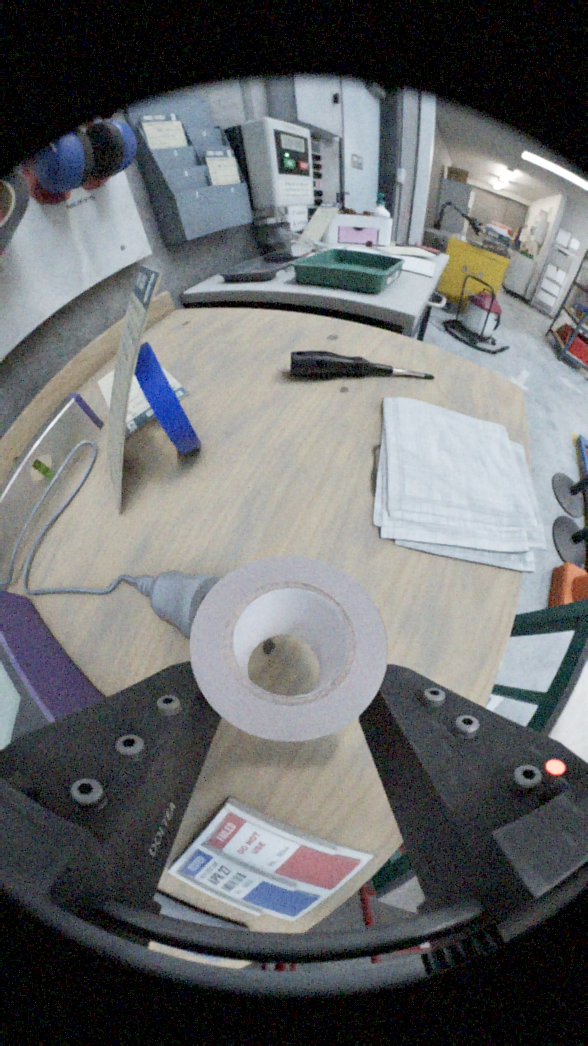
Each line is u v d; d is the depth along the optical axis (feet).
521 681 2.715
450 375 0.793
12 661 0.323
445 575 0.544
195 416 0.767
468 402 0.737
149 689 0.204
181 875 0.262
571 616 0.768
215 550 0.600
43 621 0.552
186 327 1.054
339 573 0.275
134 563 0.601
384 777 0.170
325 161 0.938
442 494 0.582
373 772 0.402
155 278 0.264
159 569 0.591
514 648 2.916
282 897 0.245
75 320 0.764
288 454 0.683
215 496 0.651
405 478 0.605
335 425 0.711
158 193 0.498
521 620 1.154
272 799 0.389
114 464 0.603
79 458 0.763
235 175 0.620
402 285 1.054
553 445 4.175
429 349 0.861
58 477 0.710
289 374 0.812
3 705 0.288
